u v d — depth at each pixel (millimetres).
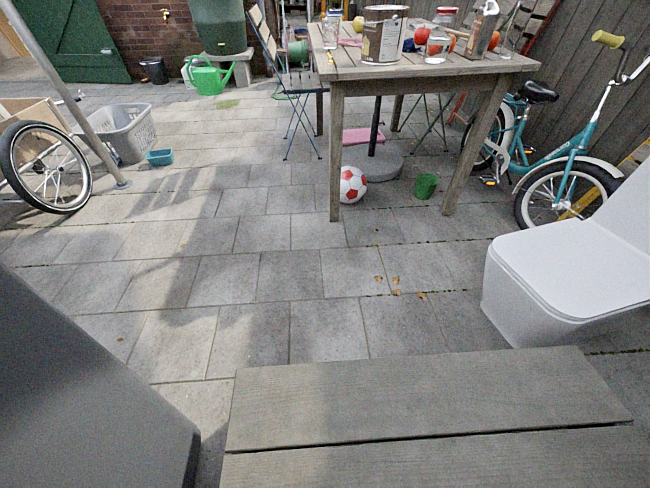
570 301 694
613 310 675
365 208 1585
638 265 765
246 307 1129
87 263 1333
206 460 779
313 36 1455
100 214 1597
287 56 3322
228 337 1038
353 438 588
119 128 2223
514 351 713
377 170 1752
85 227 1517
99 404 389
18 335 281
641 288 713
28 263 1334
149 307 1141
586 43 1394
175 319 1098
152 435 523
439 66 958
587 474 541
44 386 308
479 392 646
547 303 695
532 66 959
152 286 1218
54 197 1727
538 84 1344
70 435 340
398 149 2087
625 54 965
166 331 1062
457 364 692
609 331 1010
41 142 1490
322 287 1195
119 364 445
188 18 3247
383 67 969
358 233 1432
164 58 3514
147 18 3226
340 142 1165
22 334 285
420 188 1568
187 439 680
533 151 1569
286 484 539
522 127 1447
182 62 3552
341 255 1324
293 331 1049
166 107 2865
